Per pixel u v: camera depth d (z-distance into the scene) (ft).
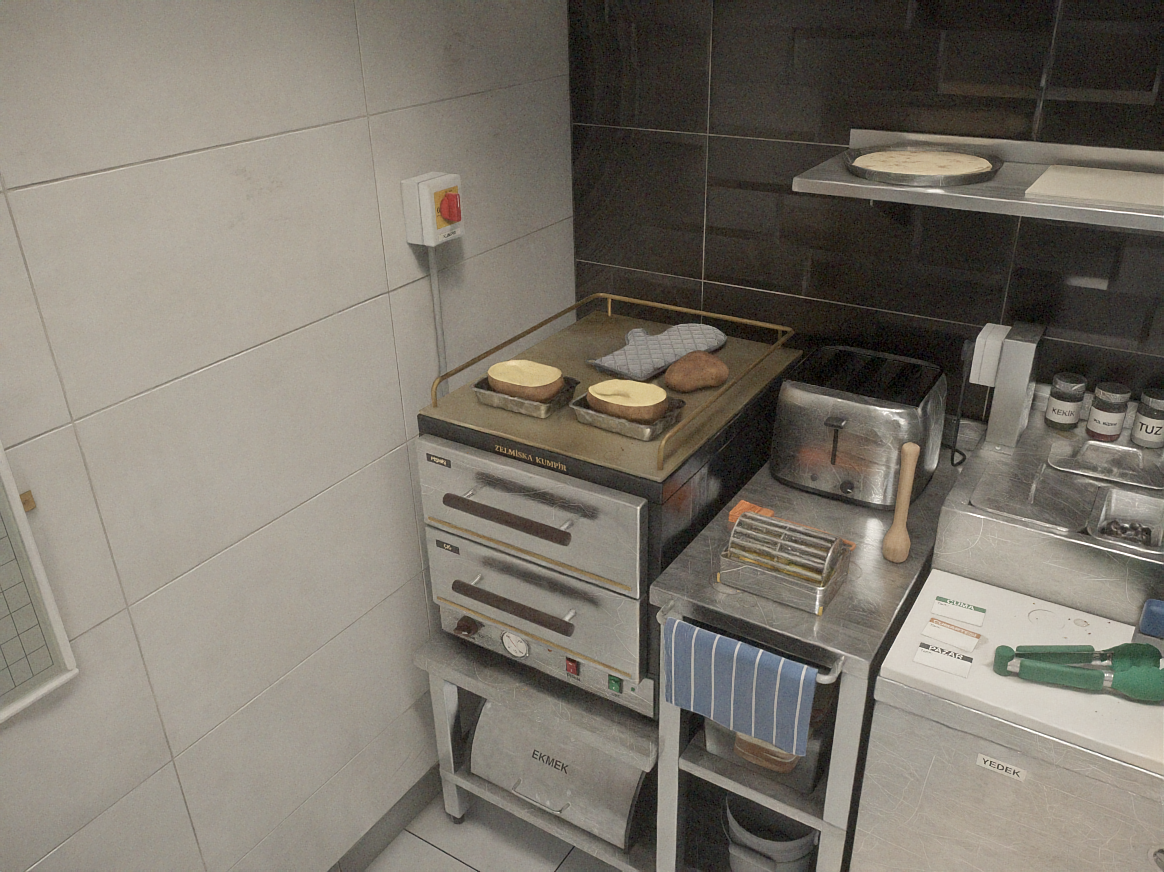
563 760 6.275
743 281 6.504
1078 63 4.962
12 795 4.251
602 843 6.168
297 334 5.047
